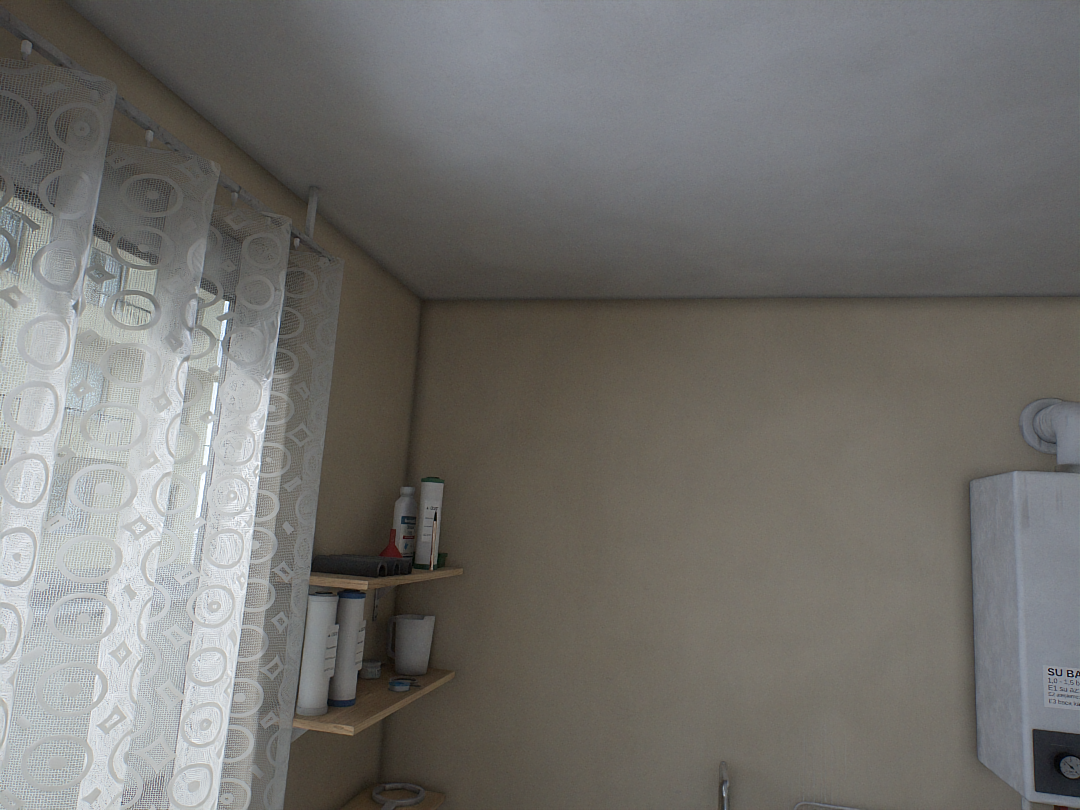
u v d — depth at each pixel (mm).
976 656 1854
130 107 1082
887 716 1896
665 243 1786
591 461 2177
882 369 2041
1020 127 1205
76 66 989
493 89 1195
